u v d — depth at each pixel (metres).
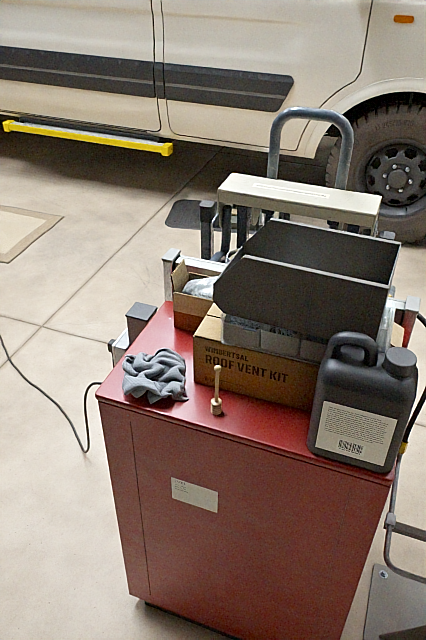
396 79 2.620
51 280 2.818
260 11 2.659
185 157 4.187
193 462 1.051
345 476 0.922
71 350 2.383
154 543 1.285
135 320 1.381
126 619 1.496
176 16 2.818
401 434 0.841
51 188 3.712
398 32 2.510
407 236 3.065
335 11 2.549
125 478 1.169
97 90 3.201
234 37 2.779
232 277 0.897
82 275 2.859
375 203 1.357
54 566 1.612
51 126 3.516
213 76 2.903
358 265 0.951
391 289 1.333
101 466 1.897
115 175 3.900
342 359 0.830
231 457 1.001
